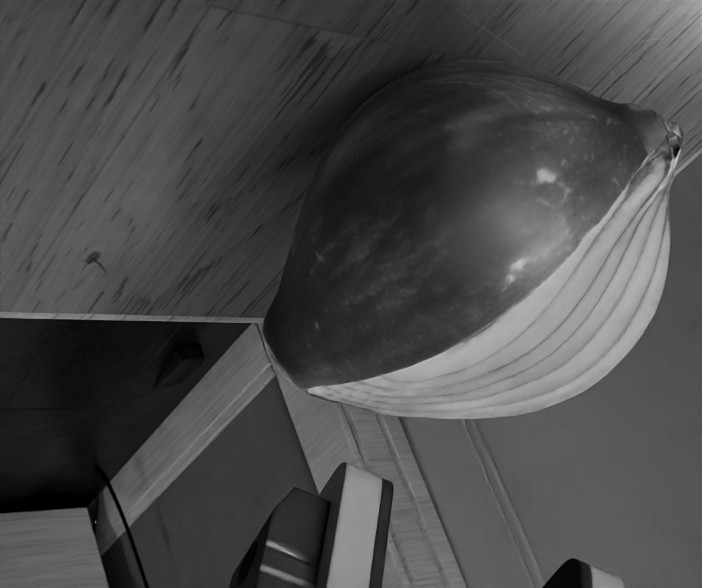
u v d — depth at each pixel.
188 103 0.223
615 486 1.503
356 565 0.145
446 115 0.203
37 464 2.094
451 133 0.201
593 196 0.201
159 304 0.279
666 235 0.227
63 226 0.241
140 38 0.204
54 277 0.255
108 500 2.259
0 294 0.254
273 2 0.207
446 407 0.243
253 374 1.916
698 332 1.417
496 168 0.197
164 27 0.203
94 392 1.942
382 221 0.202
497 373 0.239
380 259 0.202
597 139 0.207
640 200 0.222
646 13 0.247
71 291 0.262
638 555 1.472
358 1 0.215
